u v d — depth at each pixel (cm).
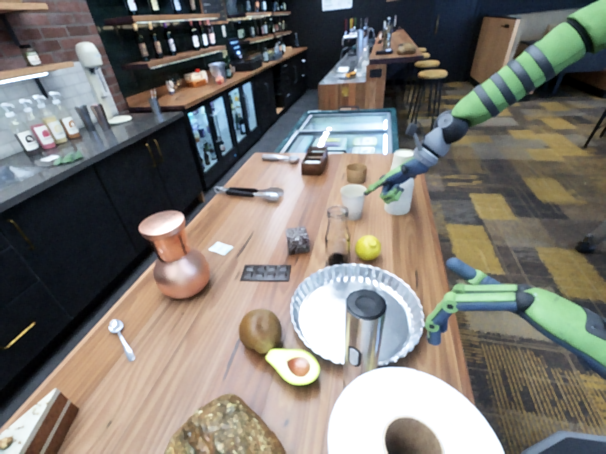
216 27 425.7
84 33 240.8
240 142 397.8
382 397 24.3
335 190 112.9
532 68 59.7
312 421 49.1
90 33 245.8
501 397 134.6
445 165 331.1
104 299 209.1
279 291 73.4
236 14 448.8
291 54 575.1
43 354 172.2
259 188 120.2
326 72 720.8
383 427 22.6
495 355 150.6
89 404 54.8
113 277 205.6
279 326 58.8
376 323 35.4
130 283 220.2
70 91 232.3
